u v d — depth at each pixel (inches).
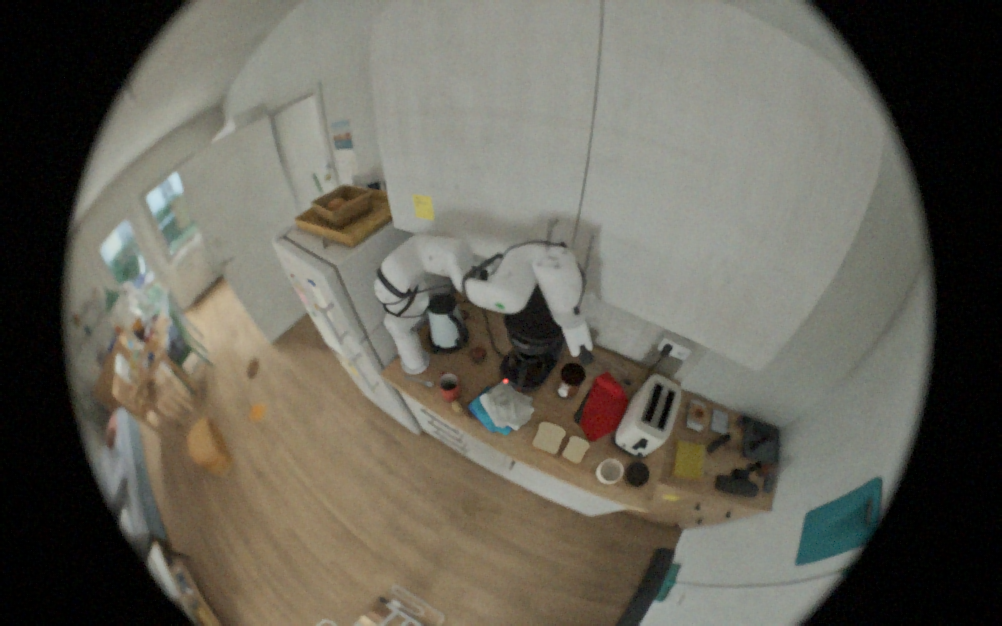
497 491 60.78
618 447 35.17
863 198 4.89
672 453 35.48
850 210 6.46
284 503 49.60
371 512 53.90
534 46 13.66
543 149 19.42
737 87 8.48
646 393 33.90
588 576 42.93
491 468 57.89
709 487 29.96
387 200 41.88
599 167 18.16
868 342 12.97
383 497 57.37
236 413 65.75
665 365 42.46
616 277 23.55
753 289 16.11
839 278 15.40
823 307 18.96
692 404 40.02
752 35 4.92
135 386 32.10
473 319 52.71
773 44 4.24
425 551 48.30
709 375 38.36
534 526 54.01
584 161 18.45
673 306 21.89
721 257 16.66
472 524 54.38
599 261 23.51
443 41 15.65
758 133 9.53
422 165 26.26
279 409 70.62
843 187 6.22
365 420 72.47
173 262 83.90
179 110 32.50
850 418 13.53
